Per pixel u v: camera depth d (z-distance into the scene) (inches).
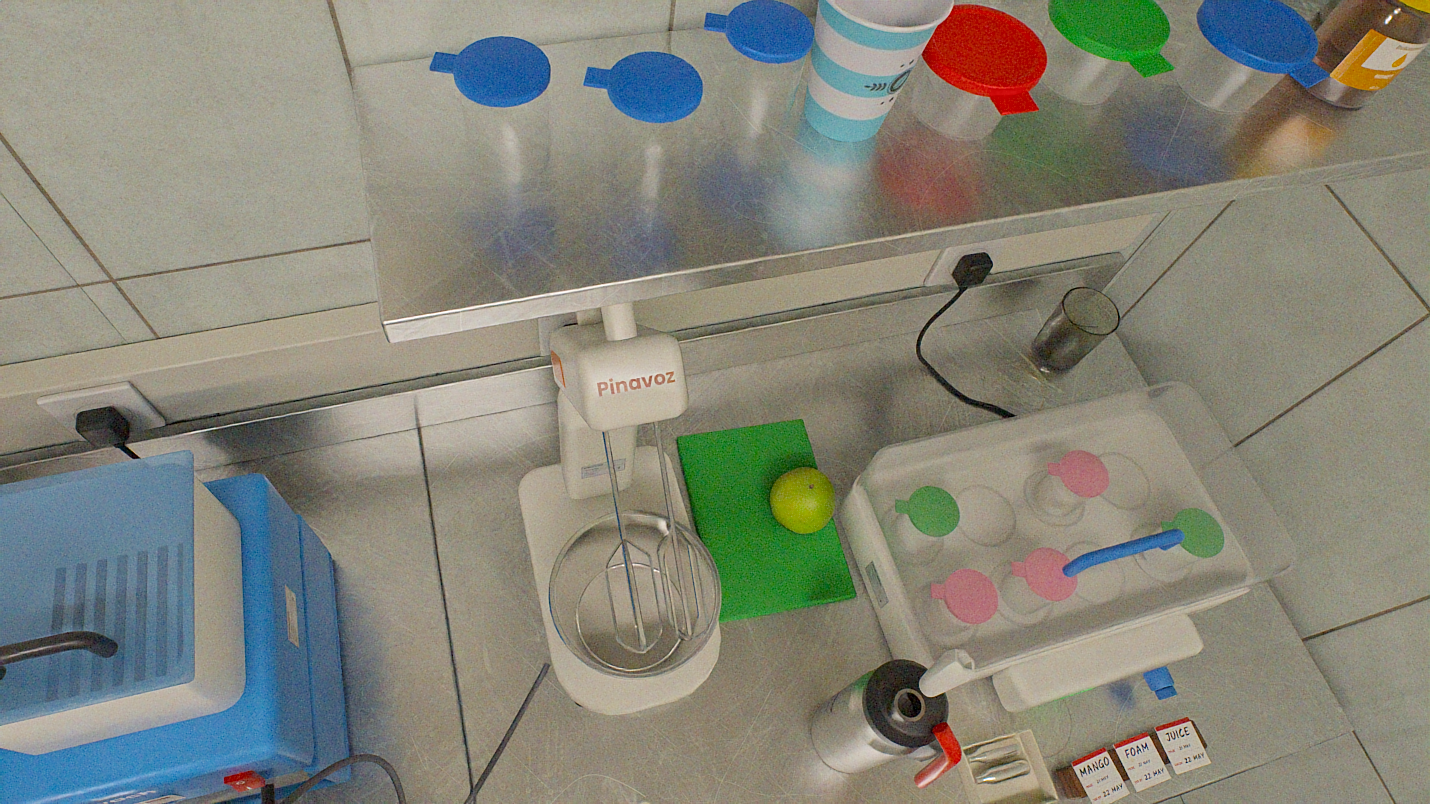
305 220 29.32
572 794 34.30
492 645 37.04
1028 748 36.18
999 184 24.03
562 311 21.56
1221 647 39.57
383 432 41.46
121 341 32.05
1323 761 42.30
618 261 21.51
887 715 28.51
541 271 21.16
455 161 22.79
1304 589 41.73
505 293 20.74
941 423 44.58
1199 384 45.89
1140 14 24.89
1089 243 42.41
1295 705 38.43
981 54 23.25
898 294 44.20
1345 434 38.17
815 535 40.34
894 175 23.86
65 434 33.51
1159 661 36.33
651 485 40.21
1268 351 41.32
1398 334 35.03
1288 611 42.87
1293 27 25.28
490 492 40.63
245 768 26.13
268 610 27.66
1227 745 37.28
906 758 36.01
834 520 41.32
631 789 34.57
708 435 42.59
